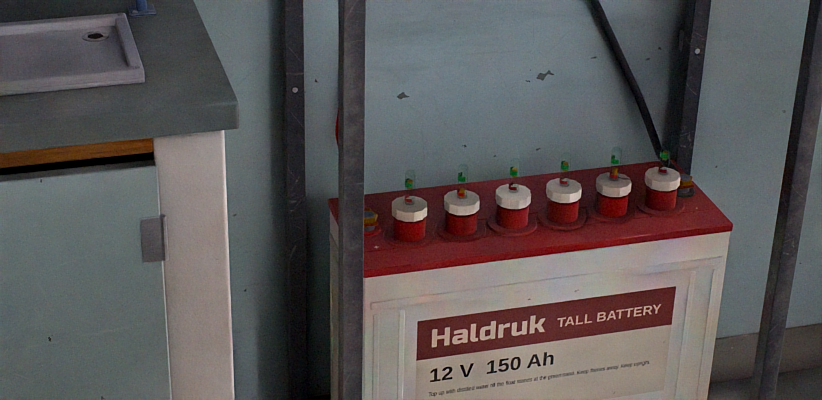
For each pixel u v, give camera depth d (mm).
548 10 2179
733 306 2524
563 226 2070
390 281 1993
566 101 2257
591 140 2300
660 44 2254
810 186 2450
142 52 1591
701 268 2119
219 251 1602
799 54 2327
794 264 2042
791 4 2282
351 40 1719
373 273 1978
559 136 2282
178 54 1588
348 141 1778
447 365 2080
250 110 2128
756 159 2397
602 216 2096
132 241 1548
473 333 2067
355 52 1727
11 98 1490
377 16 2113
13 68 1541
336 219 2096
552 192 2061
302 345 2278
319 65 2124
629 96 2282
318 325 2324
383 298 2002
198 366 1661
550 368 2130
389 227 2059
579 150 2302
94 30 1628
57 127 1458
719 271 2130
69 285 1552
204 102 1491
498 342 2085
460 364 2085
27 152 1494
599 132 2297
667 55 2266
